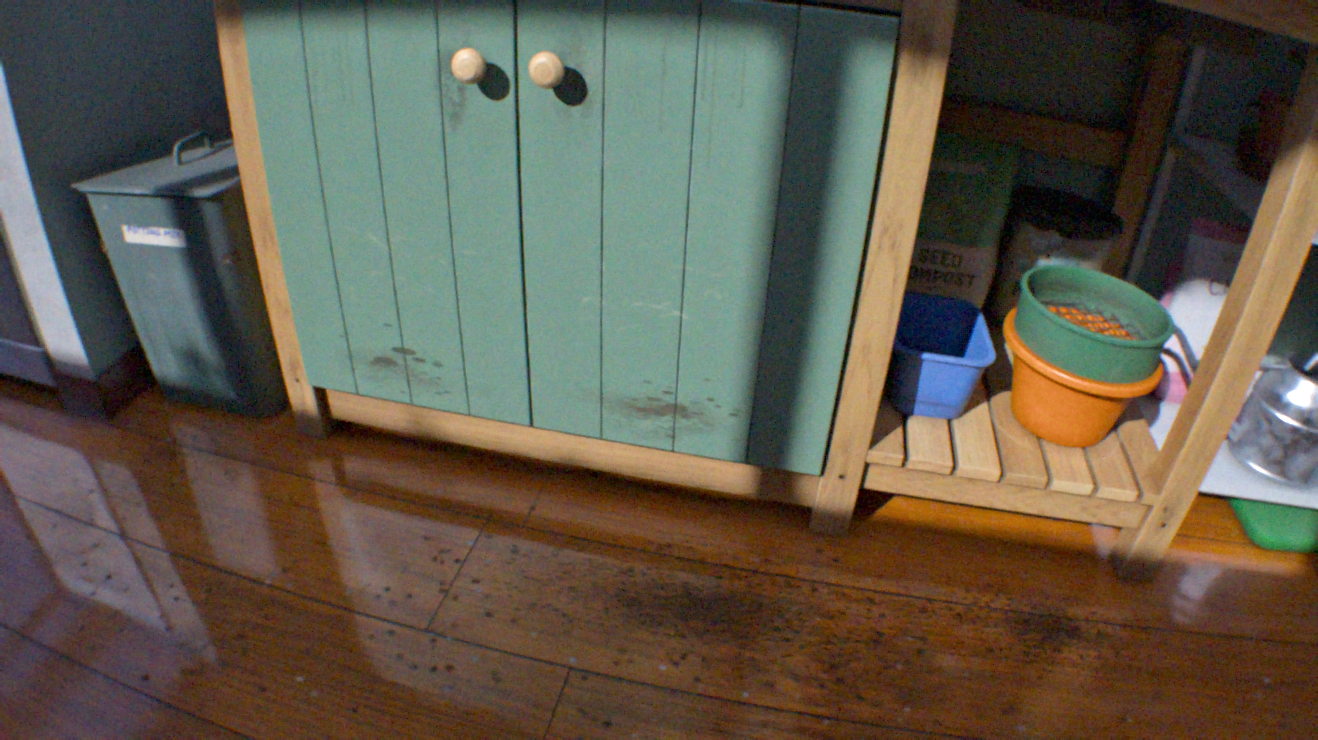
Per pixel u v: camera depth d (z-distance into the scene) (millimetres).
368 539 1003
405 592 933
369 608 907
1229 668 856
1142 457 981
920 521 1086
